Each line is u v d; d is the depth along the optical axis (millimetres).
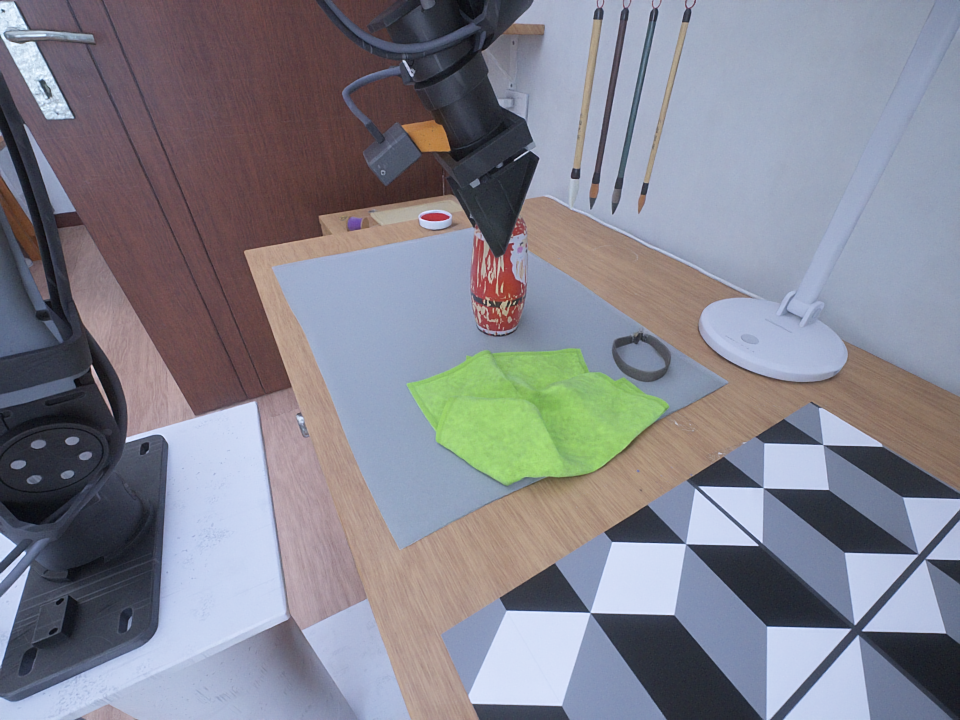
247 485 365
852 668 256
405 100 1191
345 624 933
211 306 1245
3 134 227
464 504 336
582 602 282
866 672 255
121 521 302
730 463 374
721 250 652
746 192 595
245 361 1388
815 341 491
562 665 254
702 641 266
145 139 978
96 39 860
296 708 515
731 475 364
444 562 302
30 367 222
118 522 300
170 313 1203
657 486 356
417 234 749
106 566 299
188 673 351
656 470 368
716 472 366
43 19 815
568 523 328
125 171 991
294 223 1229
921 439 404
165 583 301
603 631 269
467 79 334
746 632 270
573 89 804
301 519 1137
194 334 1265
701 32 581
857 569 303
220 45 951
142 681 260
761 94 543
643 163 723
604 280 634
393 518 325
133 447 380
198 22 915
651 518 331
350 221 1044
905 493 354
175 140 1004
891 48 433
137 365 1607
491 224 416
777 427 408
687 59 608
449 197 1296
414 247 702
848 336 542
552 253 702
